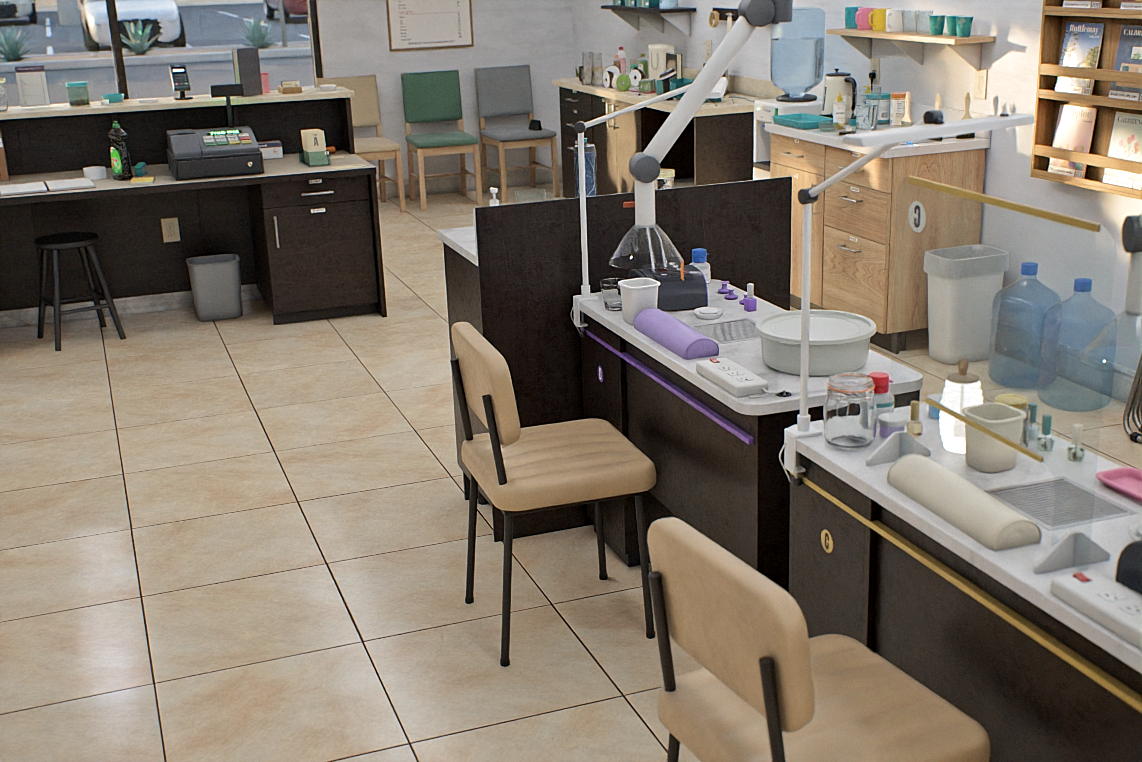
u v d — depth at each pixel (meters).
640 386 3.778
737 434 3.189
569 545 4.232
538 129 9.978
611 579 3.995
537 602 3.872
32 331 6.939
